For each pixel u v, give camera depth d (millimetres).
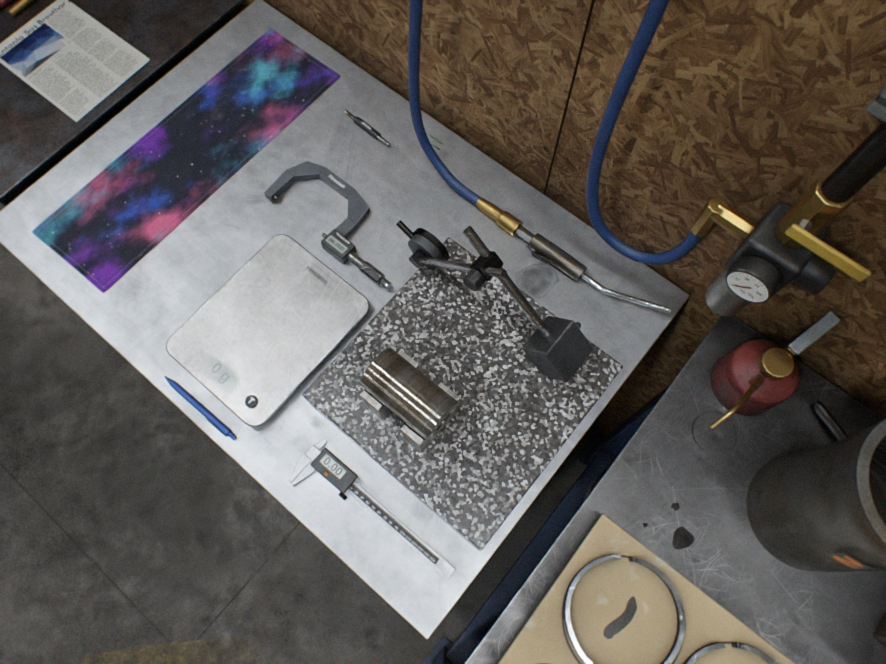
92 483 1724
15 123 1096
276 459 869
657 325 930
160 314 942
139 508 1701
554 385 839
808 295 785
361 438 818
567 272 942
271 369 891
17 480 1728
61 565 1654
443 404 733
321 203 1003
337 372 848
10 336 1868
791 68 575
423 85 1013
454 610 1610
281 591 1628
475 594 1622
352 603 1618
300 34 1118
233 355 899
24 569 1651
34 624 1607
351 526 839
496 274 715
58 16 1173
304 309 921
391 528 830
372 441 816
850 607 783
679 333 1062
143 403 1797
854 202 638
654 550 807
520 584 1462
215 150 1037
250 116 1059
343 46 1086
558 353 787
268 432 882
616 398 1475
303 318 917
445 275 894
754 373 801
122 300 950
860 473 593
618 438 1420
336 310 921
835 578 794
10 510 1702
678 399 872
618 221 936
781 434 855
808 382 879
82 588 1635
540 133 902
